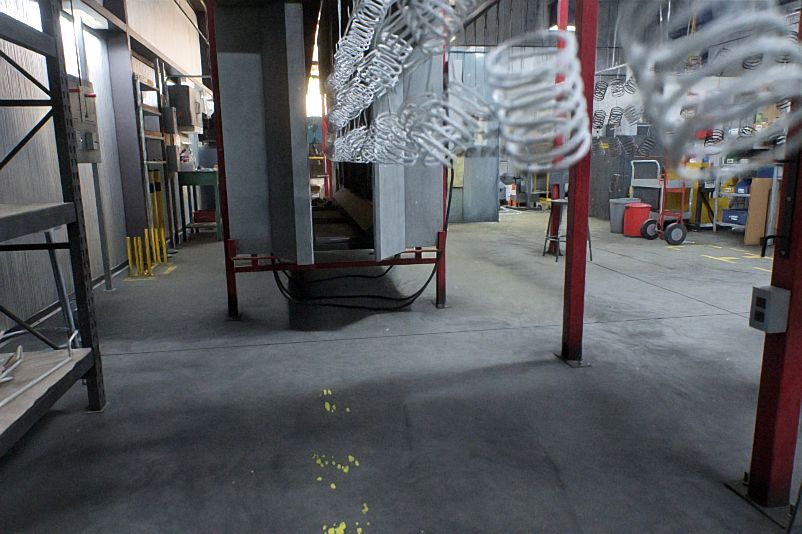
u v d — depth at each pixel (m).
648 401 2.435
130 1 6.355
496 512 1.693
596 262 5.591
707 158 10.238
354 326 3.591
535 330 3.449
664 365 2.846
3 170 3.487
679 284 4.597
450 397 2.508
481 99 0.845
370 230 3.710
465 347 3.162
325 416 2.343
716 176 0.344
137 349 3.218
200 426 2.272
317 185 12.646
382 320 3.714
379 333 3.439
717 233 7.462
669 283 4.638
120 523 1.670
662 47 0.386
